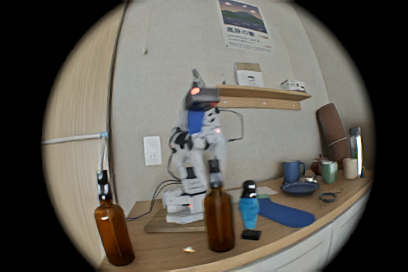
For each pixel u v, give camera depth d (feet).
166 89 2.168
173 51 2.227
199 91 0.679
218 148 0.920
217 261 0.677
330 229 0.900
